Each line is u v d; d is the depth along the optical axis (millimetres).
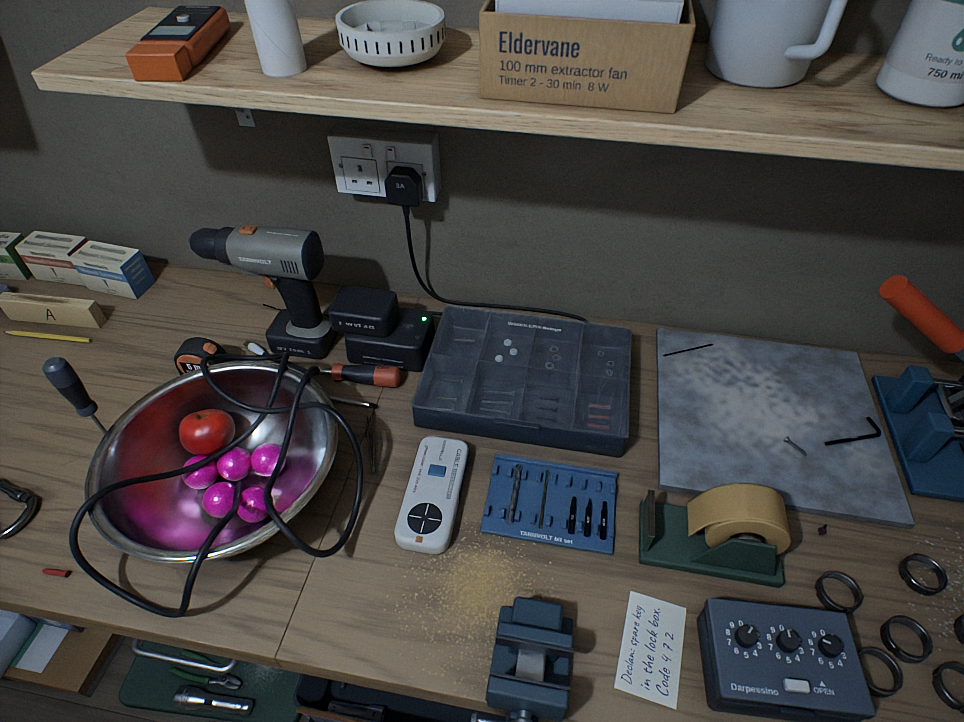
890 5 624
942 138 520
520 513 740
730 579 689
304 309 874
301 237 796
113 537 619
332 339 946
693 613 662
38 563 701
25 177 1012
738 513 634
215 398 802
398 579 688
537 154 814
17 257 1036
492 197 874
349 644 639
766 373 894
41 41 829
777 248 848
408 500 730
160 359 928
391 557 707
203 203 981
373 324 867
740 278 895
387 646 638
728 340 943
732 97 578
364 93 582
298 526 734
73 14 793
